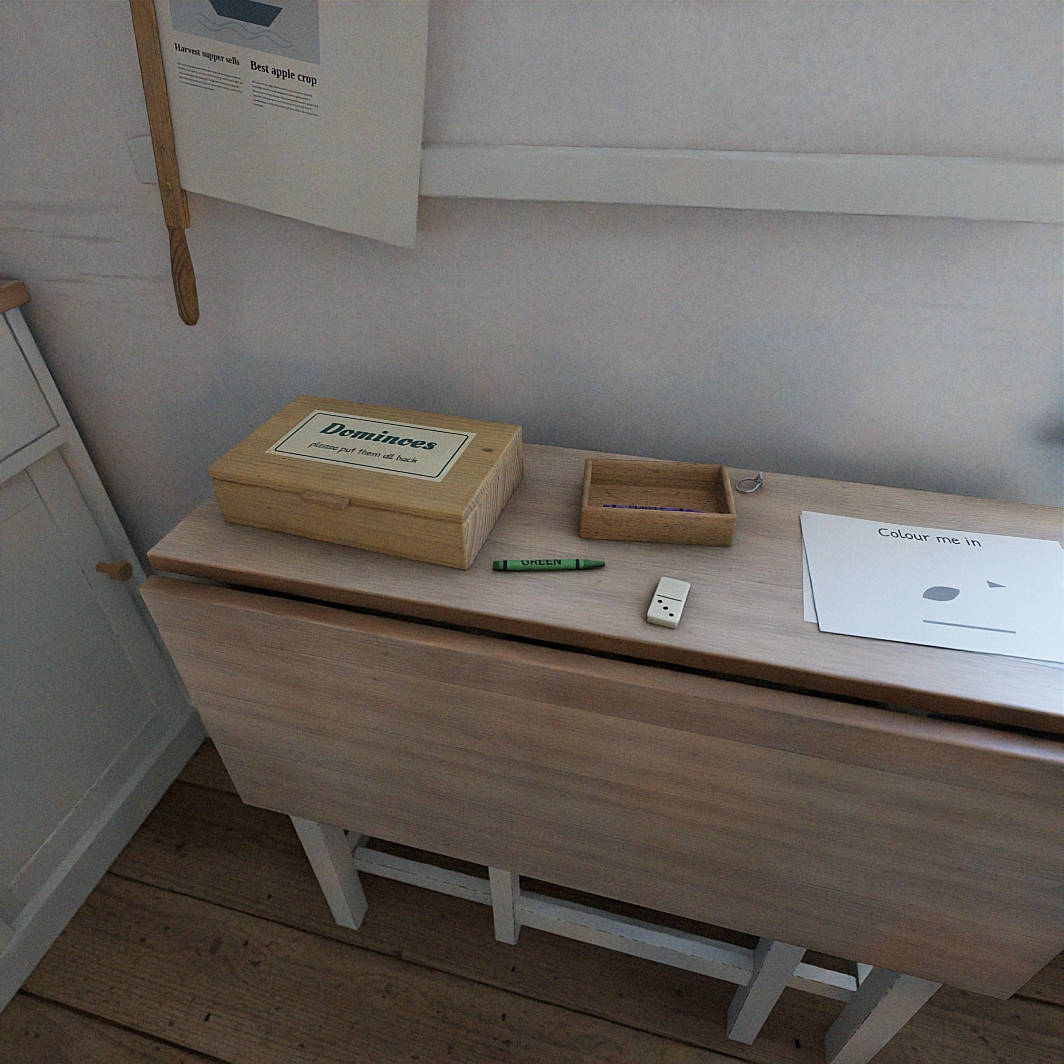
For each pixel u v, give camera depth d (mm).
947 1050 914
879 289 609
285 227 717
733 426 722
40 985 992
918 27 499
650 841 621
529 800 632
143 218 753
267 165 645
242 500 601
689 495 640
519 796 632
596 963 1003
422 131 627
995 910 551
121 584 1069
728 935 1031
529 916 873
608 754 558
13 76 695
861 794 508
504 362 746
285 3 562
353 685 593
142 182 698
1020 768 452
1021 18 483
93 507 989
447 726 594
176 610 594
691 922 1046
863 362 649
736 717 493
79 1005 972
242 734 697
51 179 754
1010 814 480
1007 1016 944
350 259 720
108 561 1037
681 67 549
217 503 650
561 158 585
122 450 985
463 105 606
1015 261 570
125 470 1009
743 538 595
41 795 987
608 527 588
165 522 1057
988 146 530
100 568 1015
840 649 492
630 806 595
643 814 597
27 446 863
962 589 538
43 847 999
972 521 610
